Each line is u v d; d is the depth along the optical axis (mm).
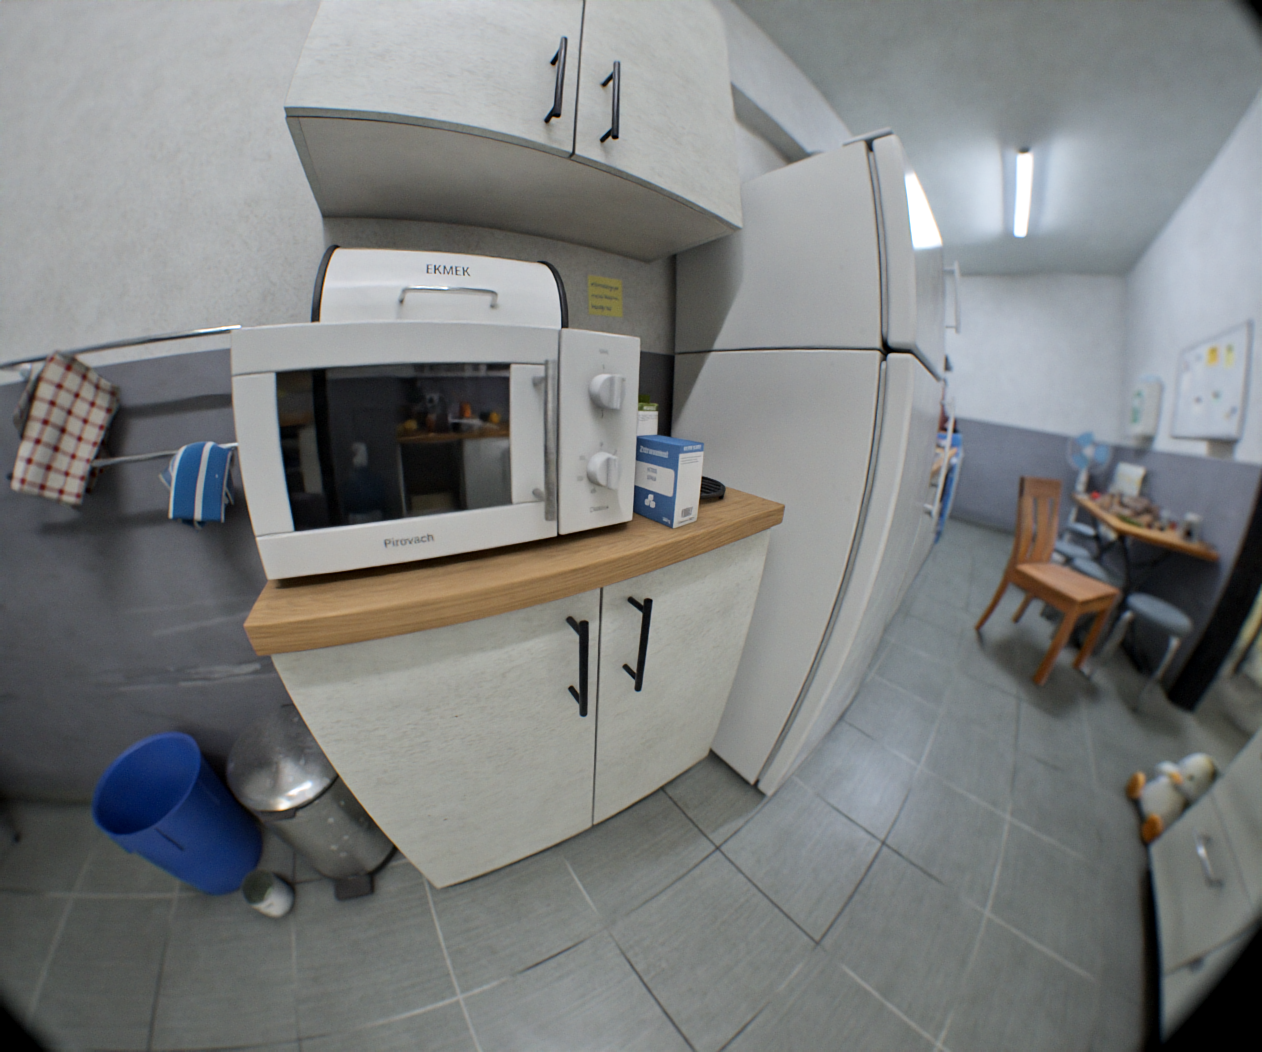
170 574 393
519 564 374
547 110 346
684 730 667
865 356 489
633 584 459
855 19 551
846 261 478
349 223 479
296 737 437
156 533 371
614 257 797
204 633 441
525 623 382
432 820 363
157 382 339
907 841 443
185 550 412
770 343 655
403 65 233
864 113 1051
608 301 817
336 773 420
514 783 432
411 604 286
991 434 2449
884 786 629
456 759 367
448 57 255
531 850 509
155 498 365
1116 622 751
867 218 421
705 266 766
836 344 532
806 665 622
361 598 276
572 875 522
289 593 258
